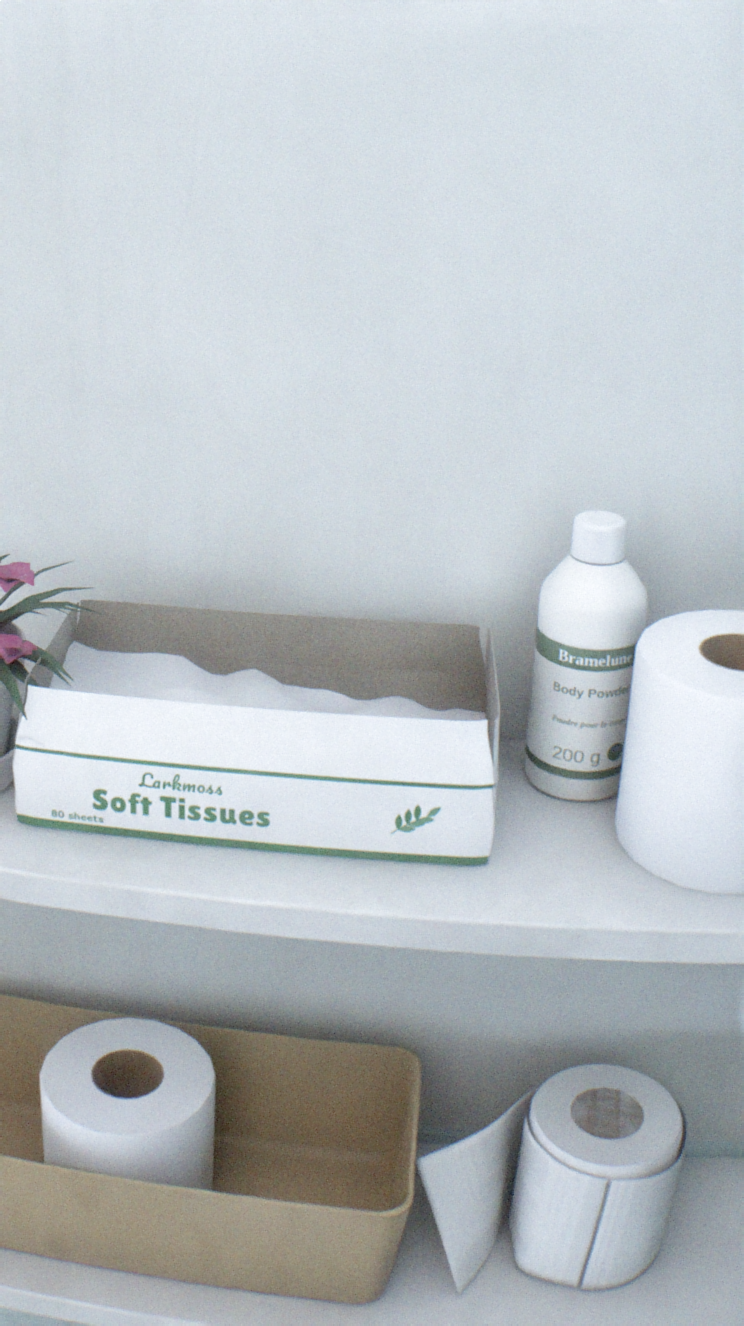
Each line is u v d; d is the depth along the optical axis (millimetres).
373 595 697
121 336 712
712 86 631
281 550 706
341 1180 690
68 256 714
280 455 700
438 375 677
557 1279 596
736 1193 647
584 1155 593
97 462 723
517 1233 619
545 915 529
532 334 664
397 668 684
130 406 716
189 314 703
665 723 547
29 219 717
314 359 691
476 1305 590
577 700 612
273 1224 591
